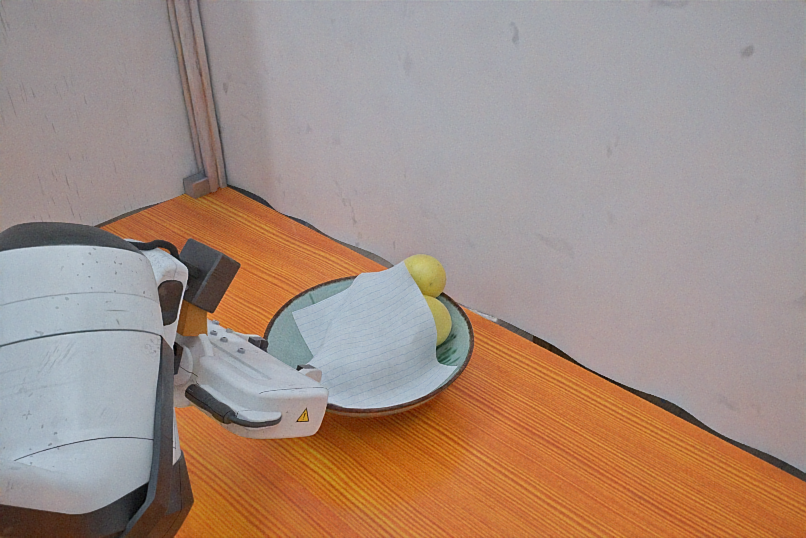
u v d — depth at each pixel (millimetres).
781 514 590
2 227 895
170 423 344
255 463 635
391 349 663
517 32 635
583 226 677
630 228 636
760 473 626
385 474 625
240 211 1031
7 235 344
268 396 467
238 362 518
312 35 821
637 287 659
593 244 674
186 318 496
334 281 763
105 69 924
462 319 712
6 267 327
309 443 655
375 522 583
